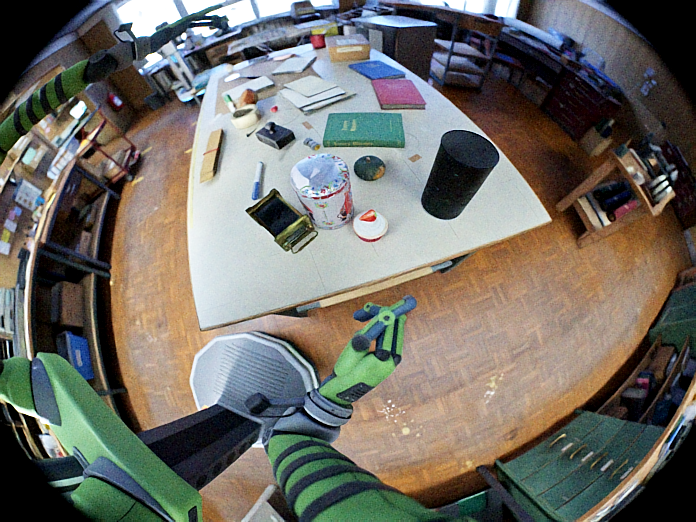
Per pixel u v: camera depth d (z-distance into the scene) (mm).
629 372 801
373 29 836
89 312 1077
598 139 1195
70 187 963
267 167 581
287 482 124
